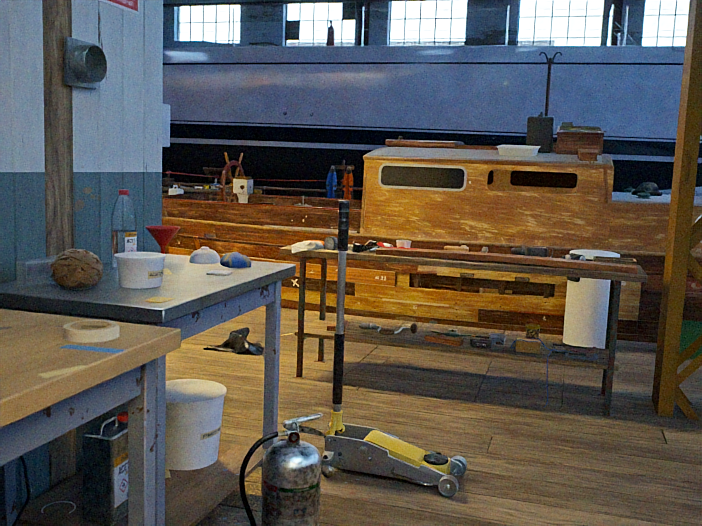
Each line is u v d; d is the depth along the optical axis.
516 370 4.739
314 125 14.100
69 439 2.546
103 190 2.626
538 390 4.324
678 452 3.439
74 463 2.582
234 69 13.949
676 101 13.697
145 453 1.652
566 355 4.022
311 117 14.034
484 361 4.925
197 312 2.177
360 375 4.487
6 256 2.196
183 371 4.428
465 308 6.025
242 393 4.057
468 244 5.929
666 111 13.783
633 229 6.238
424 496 2.880
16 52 2.173
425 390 4.238
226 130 14.351
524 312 5.907
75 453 2.583
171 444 2.581
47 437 1.342
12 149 2.193
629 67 13.447
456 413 3.865
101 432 2.184
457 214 6.604
